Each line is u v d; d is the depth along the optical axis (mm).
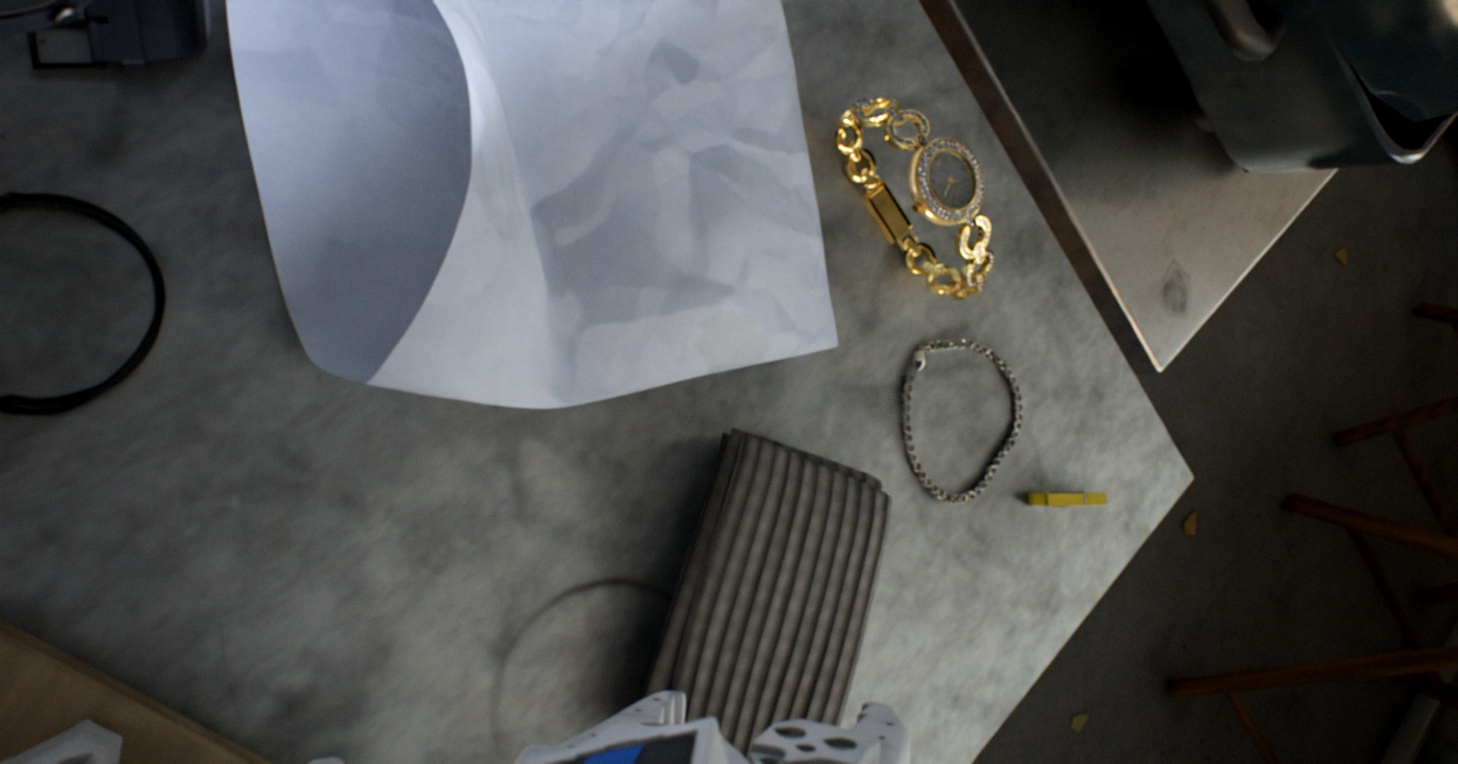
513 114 311
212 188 271
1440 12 420
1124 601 1605
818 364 358
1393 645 1940
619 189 315
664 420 328
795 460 322
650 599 319
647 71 318
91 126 259
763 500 314
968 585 381
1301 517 1842
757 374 346
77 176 256
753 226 325
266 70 278
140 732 238
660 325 314
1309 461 1870
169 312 263
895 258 380
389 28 297
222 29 276
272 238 276
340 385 281
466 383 270
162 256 264
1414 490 2025
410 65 299
